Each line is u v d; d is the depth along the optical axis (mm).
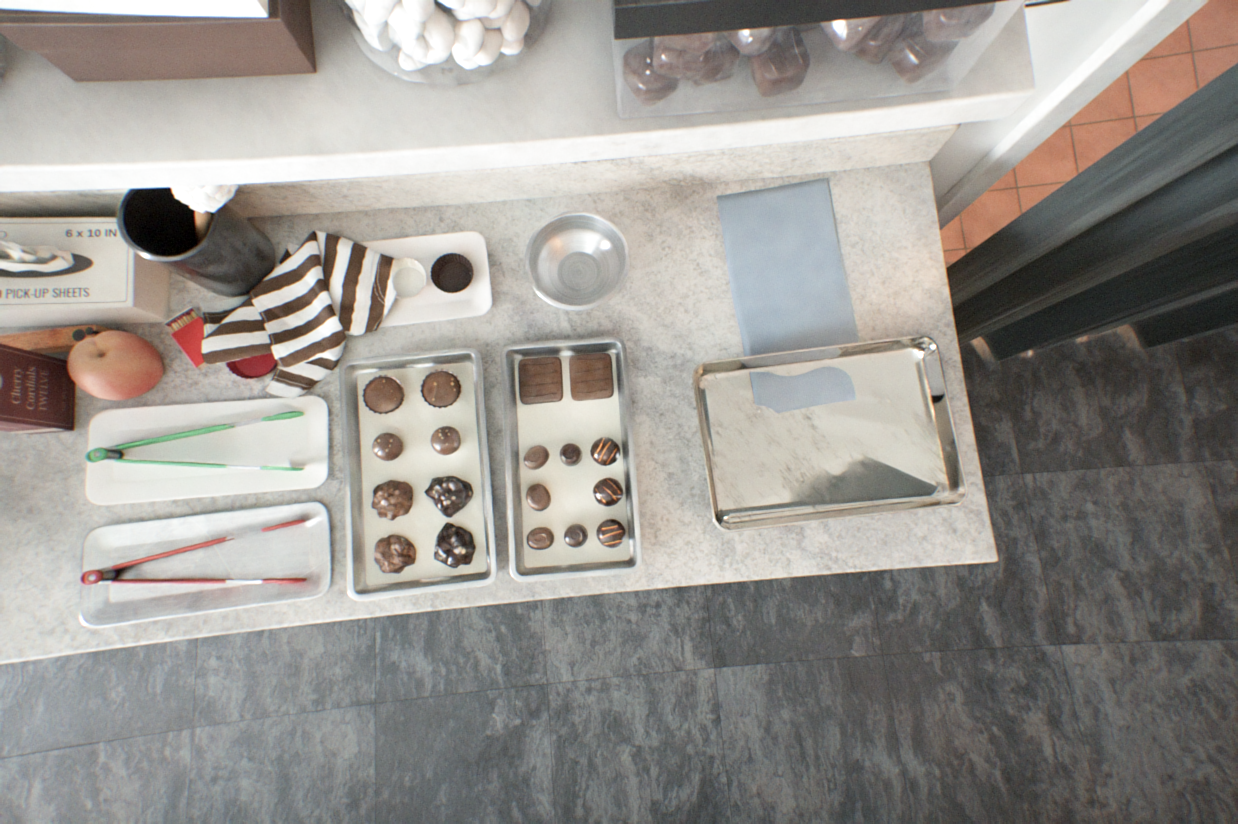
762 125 419
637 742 1653
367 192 859
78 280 829
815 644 1685
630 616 1696
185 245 867
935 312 884
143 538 841
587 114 418
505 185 867
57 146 415
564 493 846
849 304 885
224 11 374
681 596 1703
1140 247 990
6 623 831
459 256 881
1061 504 1735
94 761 1658
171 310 888
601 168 846
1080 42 747
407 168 432
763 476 848
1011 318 1490
